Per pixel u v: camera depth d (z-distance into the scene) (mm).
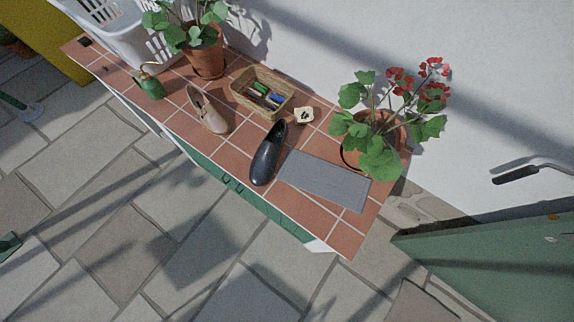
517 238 745
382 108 830
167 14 788
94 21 1056
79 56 1063
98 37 925
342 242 739
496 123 625
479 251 945
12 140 1822
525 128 590
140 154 1787
